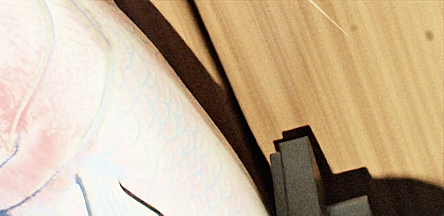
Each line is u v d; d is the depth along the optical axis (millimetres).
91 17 147
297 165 172
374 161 190
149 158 150
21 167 147
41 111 144
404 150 189
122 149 148
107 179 148
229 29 179
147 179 150
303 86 183
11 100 143
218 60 189
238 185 164
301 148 176
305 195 164
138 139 149
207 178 158
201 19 181
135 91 149
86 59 144
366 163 190
